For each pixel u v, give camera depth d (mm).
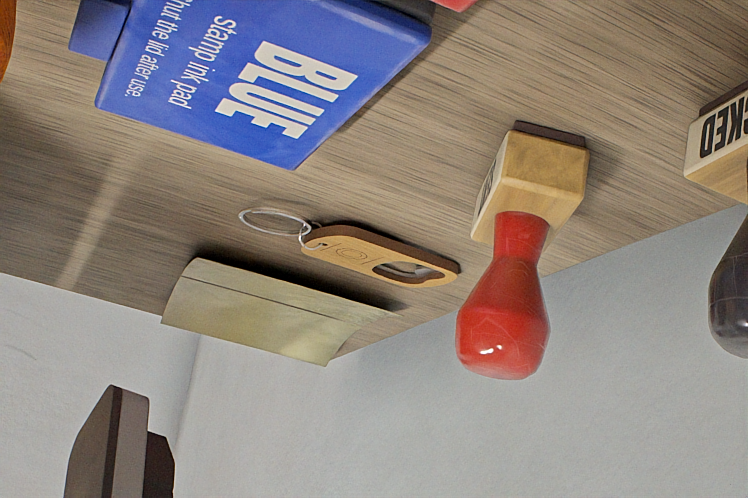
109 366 1177
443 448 528
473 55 259
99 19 232
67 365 1157
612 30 233
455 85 278
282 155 299
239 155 356
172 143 354
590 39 240
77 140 364
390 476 584
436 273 439
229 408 989
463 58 262
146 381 1195
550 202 294
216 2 217
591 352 418
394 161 338
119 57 251
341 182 364
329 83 248
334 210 394
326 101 259
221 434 995
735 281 226
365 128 316
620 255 413
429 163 334
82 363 1164
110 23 233
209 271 504
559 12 231
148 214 437
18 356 1133
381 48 226
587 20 232
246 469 878
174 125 290
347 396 681
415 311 512
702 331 354
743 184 254
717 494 329
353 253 419
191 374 1213
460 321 305
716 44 228
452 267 424
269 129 282
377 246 405
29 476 1137
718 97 253
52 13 270
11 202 449
